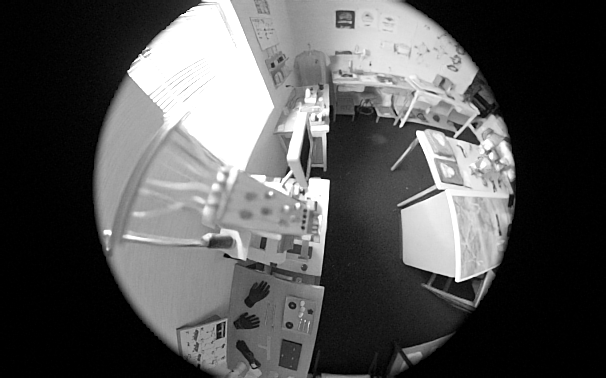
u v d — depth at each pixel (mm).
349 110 2108
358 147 1981
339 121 2352
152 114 220
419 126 1967
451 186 678
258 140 957
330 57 1574
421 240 862
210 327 325
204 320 351
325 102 1281
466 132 1650
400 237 1266
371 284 1118
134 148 186
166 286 247
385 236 1330
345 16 854
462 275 343
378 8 585
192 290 360
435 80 1215
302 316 495
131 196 58
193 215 443
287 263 755
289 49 1267
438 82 1164
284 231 255
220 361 239
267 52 781
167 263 285
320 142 1914
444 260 532
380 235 1350
